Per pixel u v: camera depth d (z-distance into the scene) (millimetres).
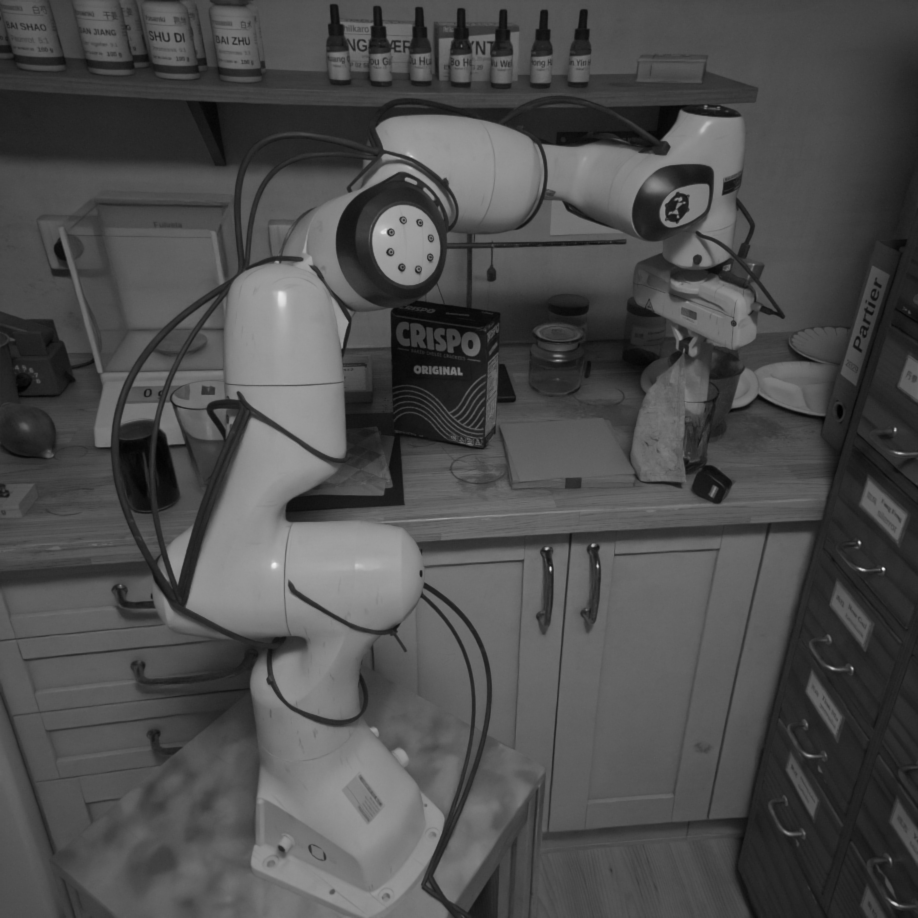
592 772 1532
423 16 1263
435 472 1252
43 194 1460
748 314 1058
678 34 1457
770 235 1659
